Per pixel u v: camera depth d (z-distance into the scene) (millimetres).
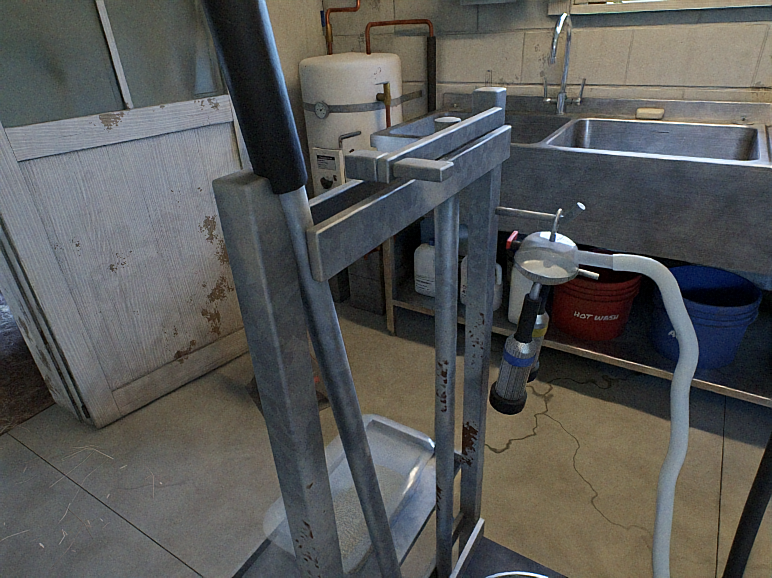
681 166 1355
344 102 2018
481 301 668
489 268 645
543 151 1532
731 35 1657
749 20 1617
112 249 1666
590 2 1822
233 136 1853
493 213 612
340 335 368
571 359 2060
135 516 1497
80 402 1799
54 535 1453
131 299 1764
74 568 1361
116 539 1432
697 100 1781
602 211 1523
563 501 1471
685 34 1719
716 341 1600
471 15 2057
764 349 1734
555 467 1581
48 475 1652
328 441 1725
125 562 1369
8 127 1372
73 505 1542
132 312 1780
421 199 402
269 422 367
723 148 1715
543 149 1529
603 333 1808
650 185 1421
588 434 1696
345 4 2330
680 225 1425
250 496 1540
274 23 2168
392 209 367
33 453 1742
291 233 305
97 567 1360
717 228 1380
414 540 724
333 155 2121
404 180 383
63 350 1641
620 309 1766
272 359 328
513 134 2074
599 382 1927
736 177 1300
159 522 1474
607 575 1274
